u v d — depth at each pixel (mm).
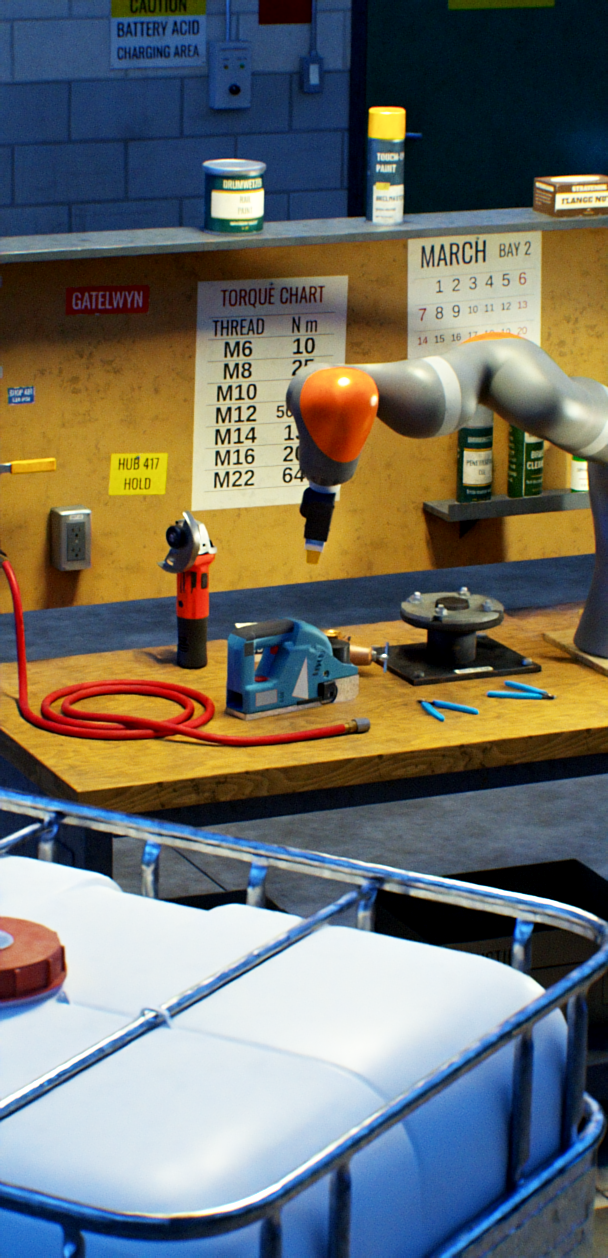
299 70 12161
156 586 6483
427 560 6708
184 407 6418
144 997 4079
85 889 4464
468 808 8406
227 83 11983
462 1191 3959
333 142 12281
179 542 6320
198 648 6397
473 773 6063
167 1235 3440
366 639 6614
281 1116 3769
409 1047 3974
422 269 6549
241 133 12129
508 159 12569
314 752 5939
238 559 6540
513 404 6068
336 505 6597
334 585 10363
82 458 6358
